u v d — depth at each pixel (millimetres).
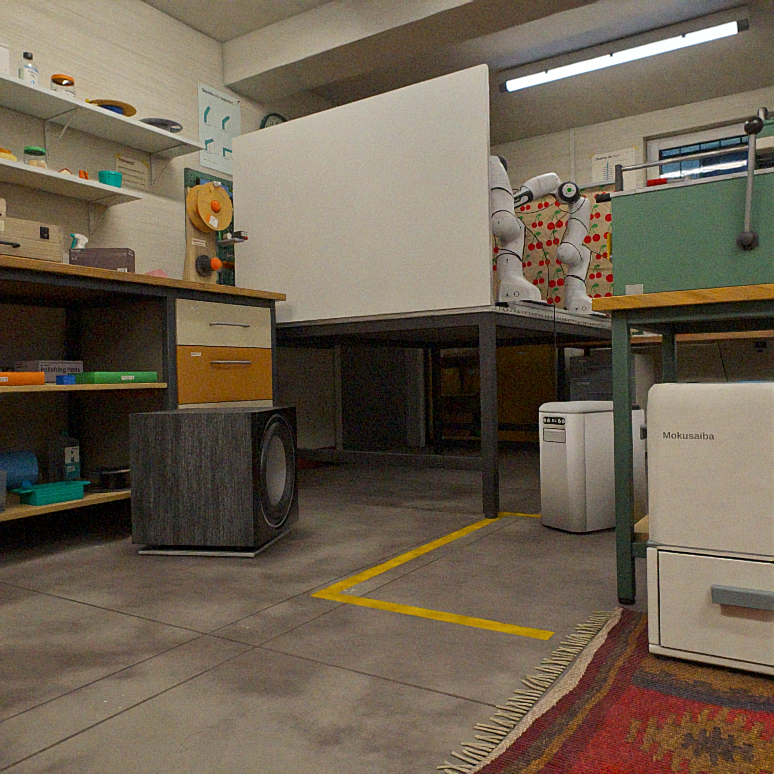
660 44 3608
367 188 2841
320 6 3316
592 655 1291
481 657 1313
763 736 991
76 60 2947
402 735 1033
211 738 1037
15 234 2087
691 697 1114
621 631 1410
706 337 3955
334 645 1388
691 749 965
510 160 5309
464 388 5346
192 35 3490
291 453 2383
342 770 944
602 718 1060
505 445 5046
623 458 1591
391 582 1808
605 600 1626
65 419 2878
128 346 2680
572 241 3660
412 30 3131
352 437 4780
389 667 1277
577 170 5036
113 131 2966
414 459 2757
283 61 3443
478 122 2562
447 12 2985
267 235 3149
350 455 2931
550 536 2282
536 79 3971
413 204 2722
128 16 3171
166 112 3344
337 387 4442
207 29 3515
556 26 3564
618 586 1602
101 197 2924
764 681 1170
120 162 3118
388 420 5171
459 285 2617
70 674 1277
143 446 2133
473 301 2586
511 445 5021
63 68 2896
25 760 987
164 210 3325
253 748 1006
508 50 3815
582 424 2287
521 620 1506
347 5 3233
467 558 2029
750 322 1954
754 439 1173
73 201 2924
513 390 4966
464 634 1432
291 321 3079
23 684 1239
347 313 2908
